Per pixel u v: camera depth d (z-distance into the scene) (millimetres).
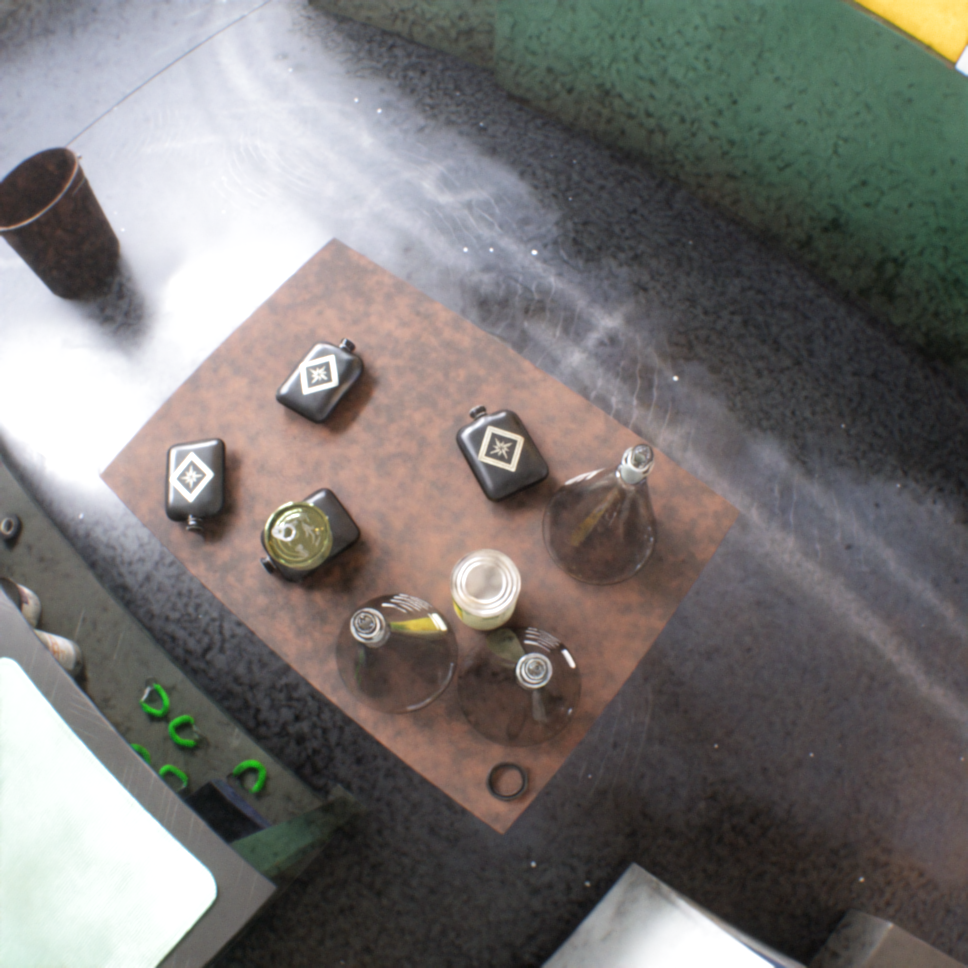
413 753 799
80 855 578
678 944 775
